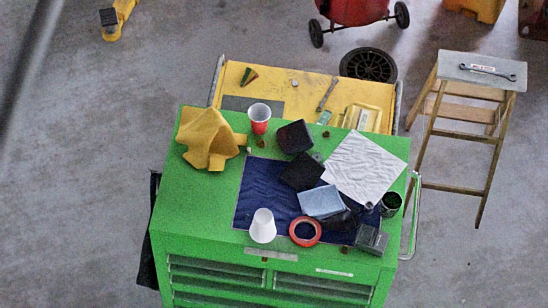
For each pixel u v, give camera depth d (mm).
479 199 4542
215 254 3327
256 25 5029
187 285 3540
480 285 4316
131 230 4401
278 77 3928
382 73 4896
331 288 3352
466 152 4673
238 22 5035
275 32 5009
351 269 3255
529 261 4384
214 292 3628
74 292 4236
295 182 3328
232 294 3616
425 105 4456
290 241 3232
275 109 3845
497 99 4136
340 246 3229
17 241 4352
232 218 3269
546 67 4955
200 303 3748
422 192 4552
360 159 3401
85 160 4582
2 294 4218
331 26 4911
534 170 4634
